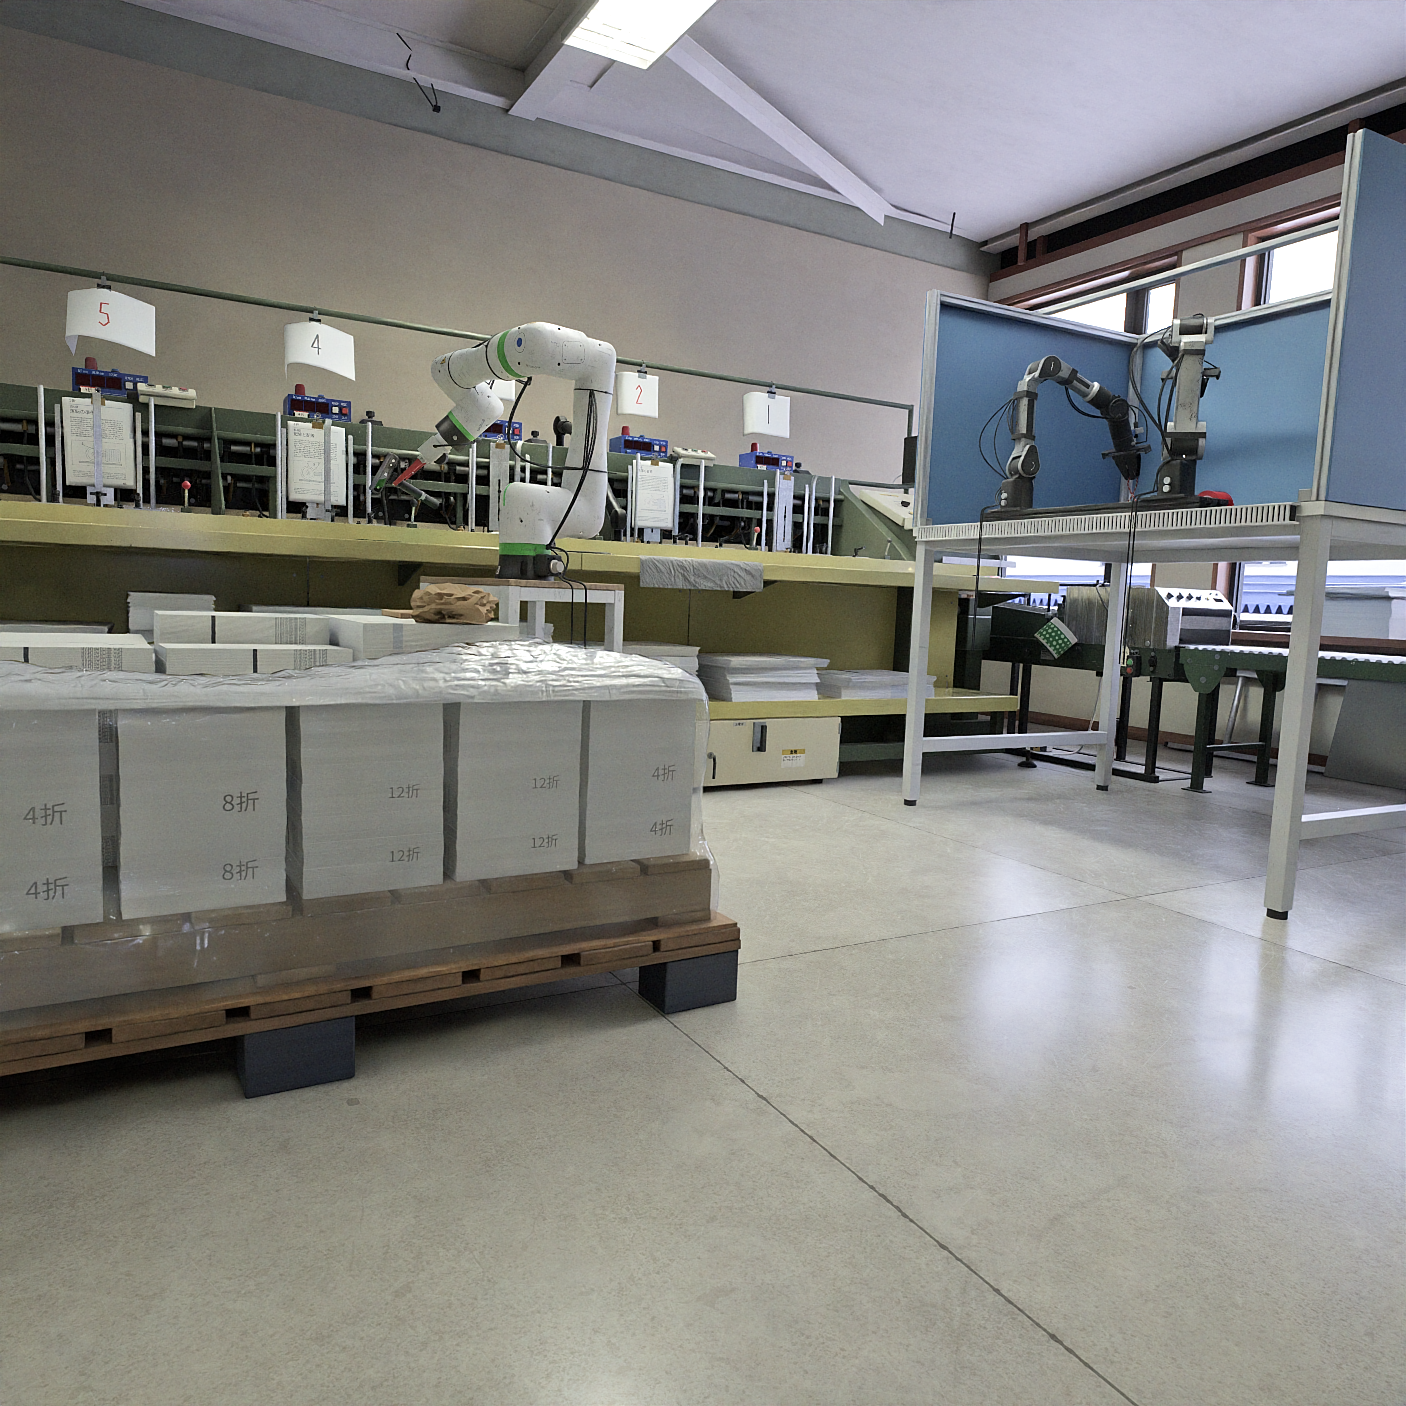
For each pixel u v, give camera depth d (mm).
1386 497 2221
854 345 5769
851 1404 842
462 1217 1072
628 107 4917
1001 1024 1623
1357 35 3859
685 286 5217
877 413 5901
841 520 4545
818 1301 964
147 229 4046
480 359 2695
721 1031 1556
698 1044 1508
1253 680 4788
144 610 2579
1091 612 4230
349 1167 1155
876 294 5805
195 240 4131
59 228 3905
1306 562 2175
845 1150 1232
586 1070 1412
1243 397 3321
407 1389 840
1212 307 4934
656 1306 949
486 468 3820
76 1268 970
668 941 1595
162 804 1257
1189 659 3849
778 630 3972
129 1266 976
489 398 2931
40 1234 1018
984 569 4375
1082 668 4276
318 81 4297
